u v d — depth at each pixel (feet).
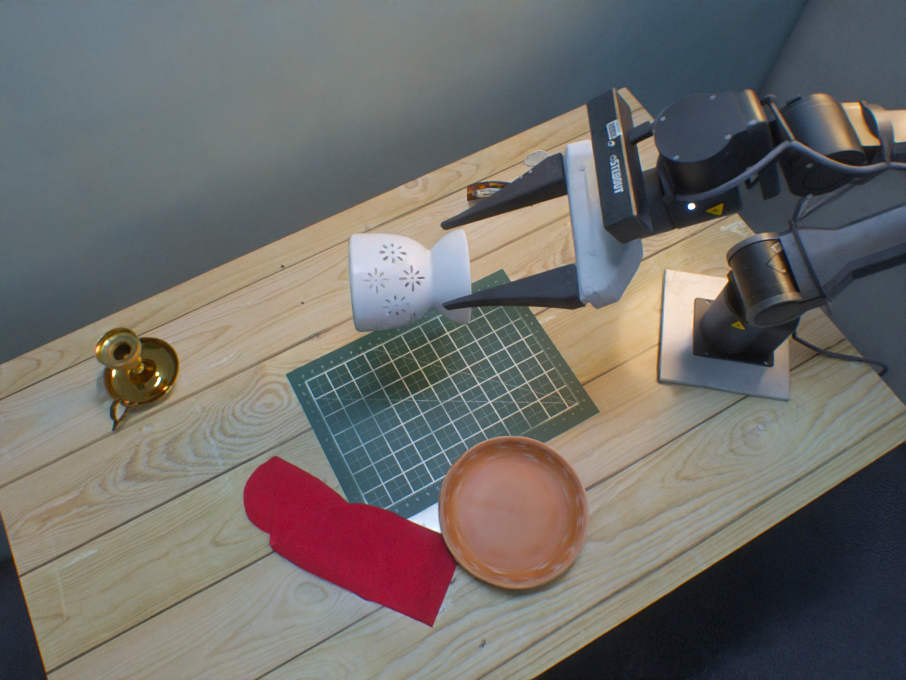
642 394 2.717
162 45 2.359
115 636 2.347
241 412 2.689
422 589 2.405
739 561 4.896
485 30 3.085
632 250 1.879
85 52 2.240
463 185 3.147
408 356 2.778
